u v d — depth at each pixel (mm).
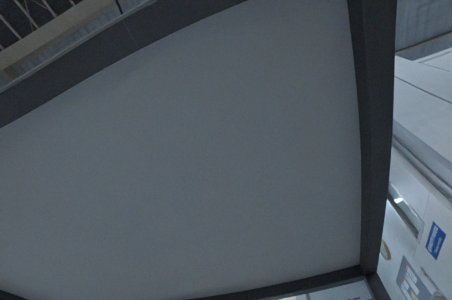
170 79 354
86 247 645
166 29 273
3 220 571
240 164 457
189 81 357
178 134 415
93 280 785
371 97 328
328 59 335
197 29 310
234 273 731
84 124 398
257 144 429
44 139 415
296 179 483
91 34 308
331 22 303
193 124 403
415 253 1613
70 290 852
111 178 476
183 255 659
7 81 4874
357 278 705
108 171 465
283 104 382
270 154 443
